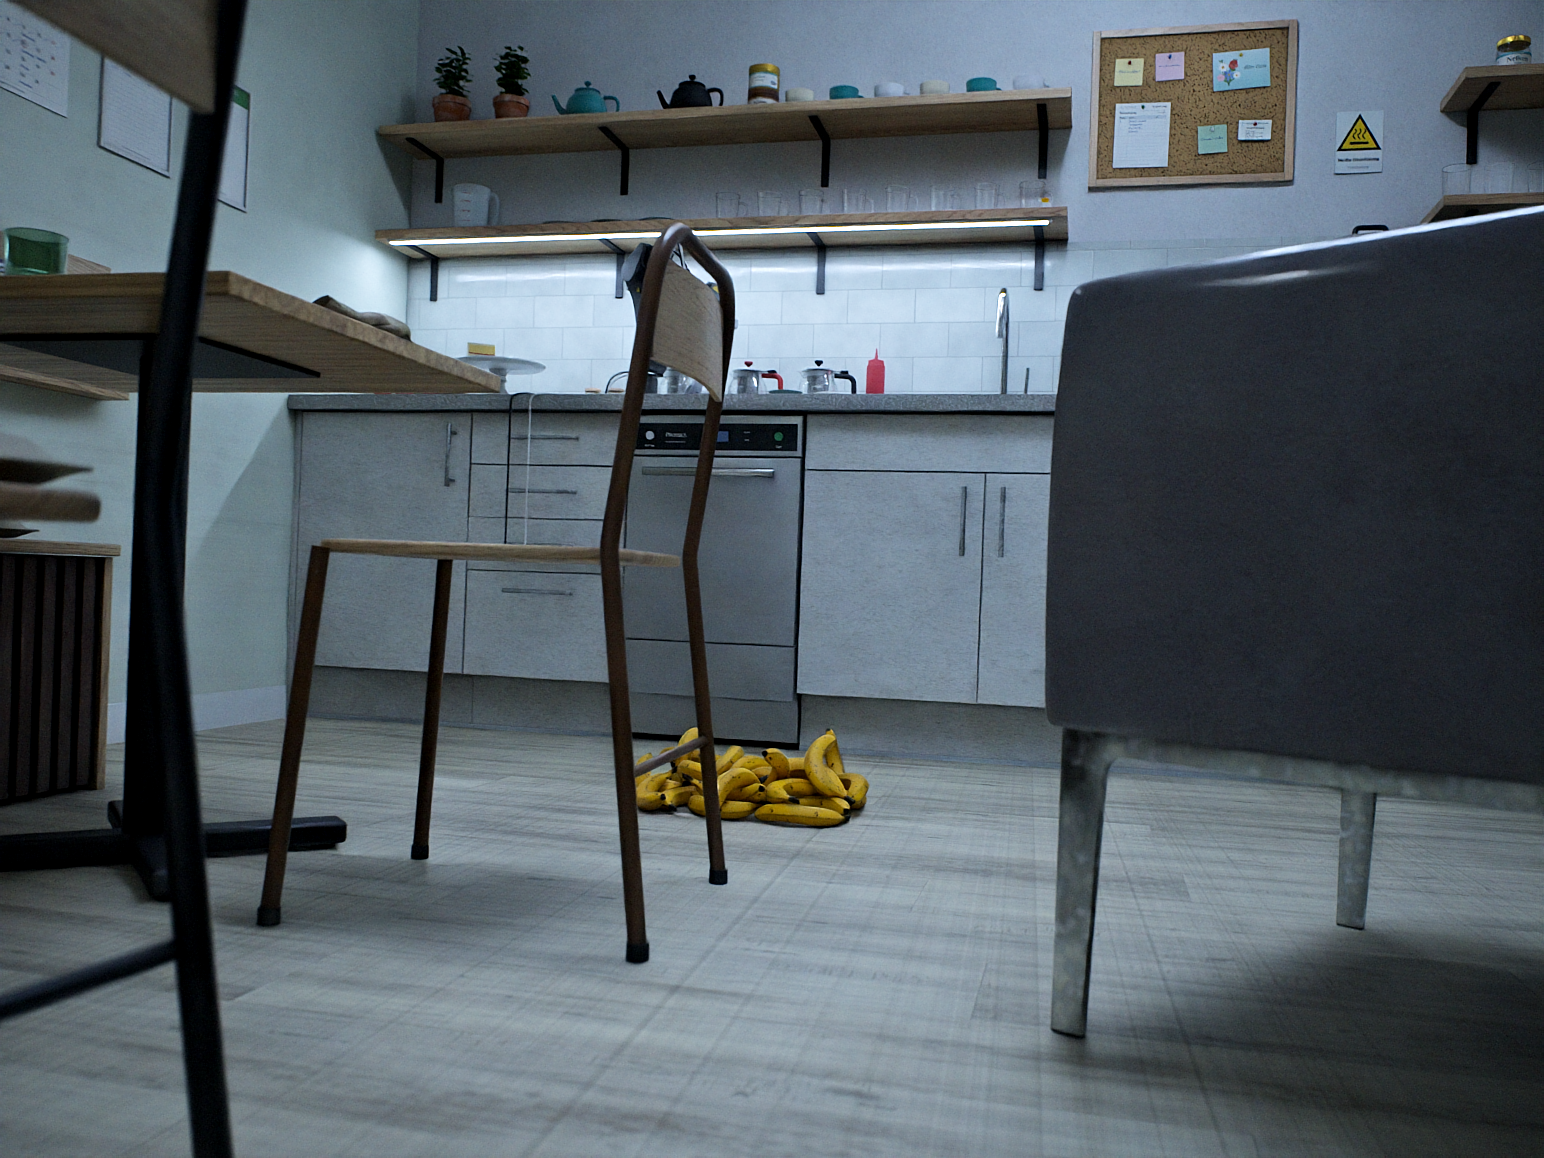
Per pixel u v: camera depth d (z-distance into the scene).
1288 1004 1.348
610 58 4.006
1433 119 3.435
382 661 3.530
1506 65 3.175
